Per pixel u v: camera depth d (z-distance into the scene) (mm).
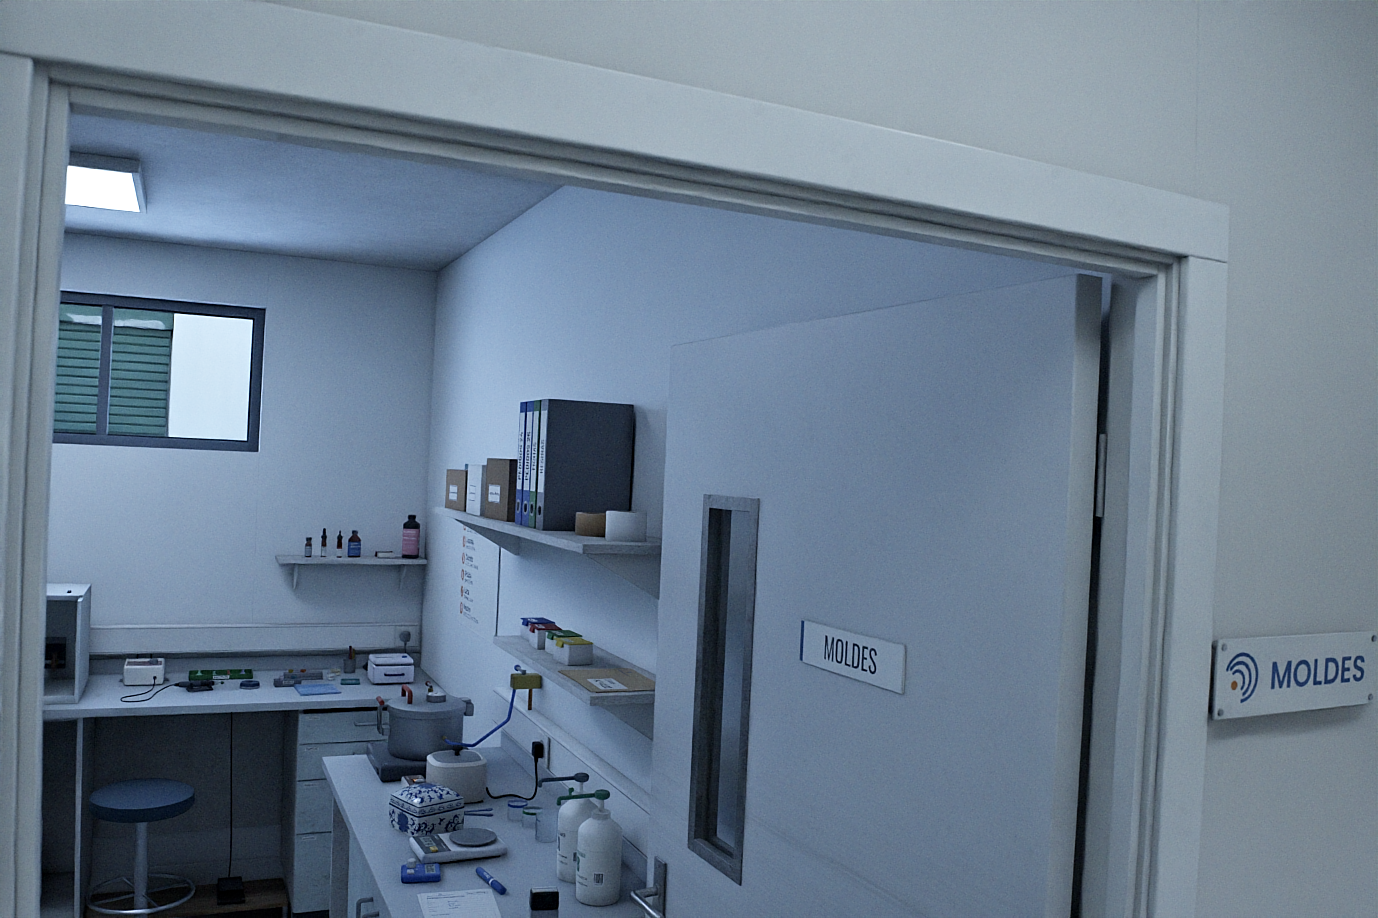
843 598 1518
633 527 2218
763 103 878
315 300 4490
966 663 1288
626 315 2635
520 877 2355
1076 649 1166
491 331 3811
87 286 4125
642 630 2462
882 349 1461
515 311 3540
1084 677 1173
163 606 4262
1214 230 1104
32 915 683
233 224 3847
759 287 2024
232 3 707
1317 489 1202
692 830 1883
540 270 3305
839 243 1778
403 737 3073
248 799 4388
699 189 878
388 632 4592
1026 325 1222
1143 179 1077
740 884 1732
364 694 4082
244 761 4380
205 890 4095
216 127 734
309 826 3941
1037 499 1197
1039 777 1174
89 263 4126
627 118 828
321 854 3960
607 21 833
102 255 4145
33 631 682
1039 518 1193
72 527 4118
